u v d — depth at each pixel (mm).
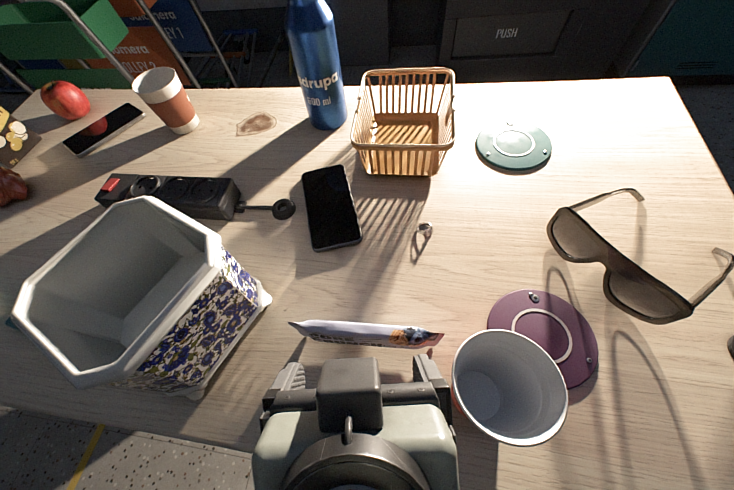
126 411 362
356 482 126
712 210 397
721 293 348
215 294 298
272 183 513
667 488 276
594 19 1447
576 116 504
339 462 126
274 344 380
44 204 555
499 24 1533
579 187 437
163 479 1143
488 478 292
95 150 615
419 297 387
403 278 402
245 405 349
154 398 366
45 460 1227
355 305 392
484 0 1441
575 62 1609
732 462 278
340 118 547
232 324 344
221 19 2389
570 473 288
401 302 386
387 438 143
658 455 287
